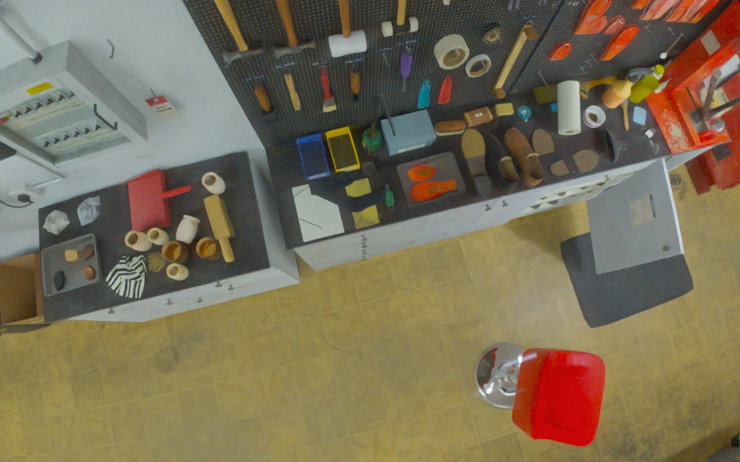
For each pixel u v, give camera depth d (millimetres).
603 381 1542
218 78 1146
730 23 1200
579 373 1529
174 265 1395
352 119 1538
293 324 2256
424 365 2210
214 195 1474
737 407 2135
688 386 2177
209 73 1113
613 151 1573
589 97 1669
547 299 2303
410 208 1538
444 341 2241
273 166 1574
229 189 1549
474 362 2215
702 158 2438
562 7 1152
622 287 2316
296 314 2269
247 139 1534
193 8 843
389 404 2158
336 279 2319
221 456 2079
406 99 1495
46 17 742
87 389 2145
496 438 2117
